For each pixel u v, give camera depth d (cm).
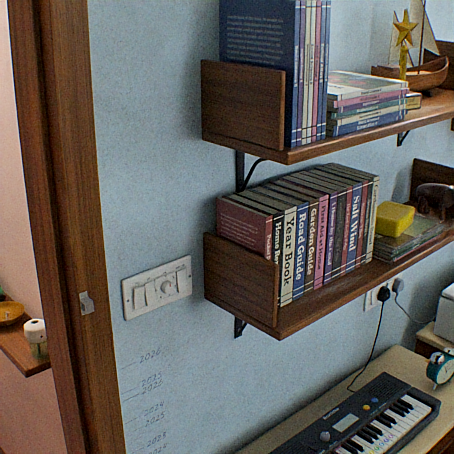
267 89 96.3
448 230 152.6
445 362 165.3
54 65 87.6
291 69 95.2
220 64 103.0
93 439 117.1
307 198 117.0
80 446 121.1
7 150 135.2
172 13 99.9
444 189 155.6
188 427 135.3
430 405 155.6
